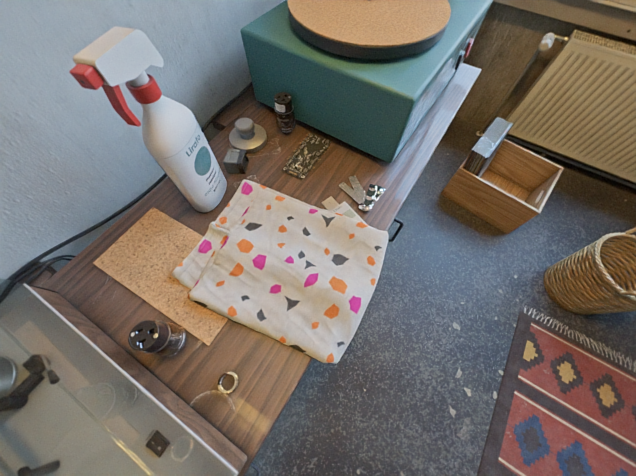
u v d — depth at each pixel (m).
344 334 0.364
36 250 0.407
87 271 0.400
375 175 0.498
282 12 0.476
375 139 0.467
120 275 0.394
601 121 1.290
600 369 1.075
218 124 0.561
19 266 0.398
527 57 1.349
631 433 0.977
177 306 0.375
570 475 0.917
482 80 1.534
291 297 0.377
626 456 0.945
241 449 0.305
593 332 1.146
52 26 0.307
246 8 0.512
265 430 0.314
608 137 1.329
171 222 0.438
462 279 1.245
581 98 1.264
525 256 1.308
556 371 1.068
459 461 0.932
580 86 1.237
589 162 1.453
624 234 1.036
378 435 0.962
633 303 0.928
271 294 0.380
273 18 0.466
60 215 0.412
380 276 1.244
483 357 1.091
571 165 1.595
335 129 0.503
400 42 0.386
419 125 0.565
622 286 1.129
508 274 1.262
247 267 0.387
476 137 1.690
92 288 0.388
